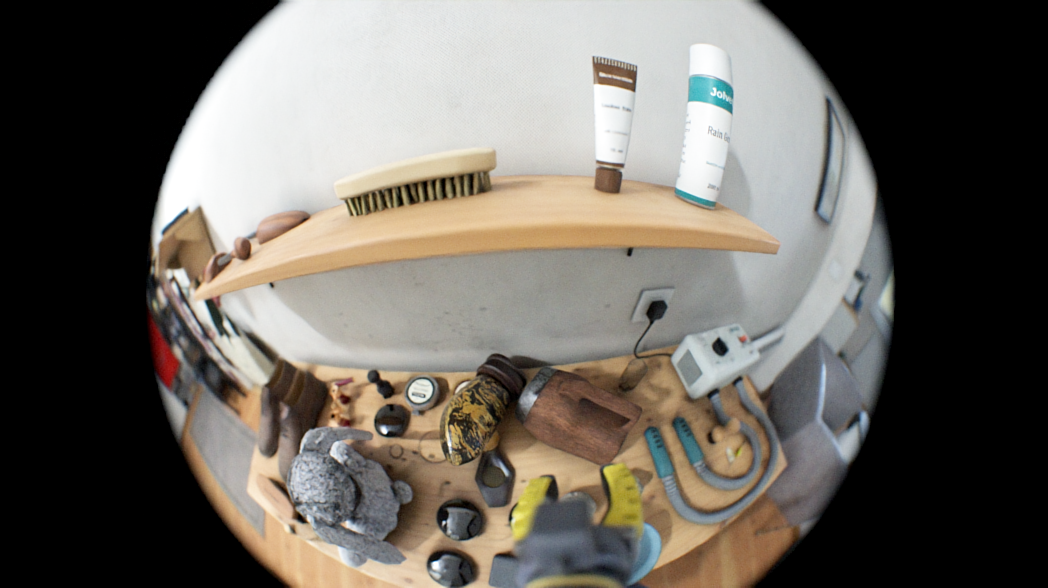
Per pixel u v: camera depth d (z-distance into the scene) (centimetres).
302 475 10.6
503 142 21.9
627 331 46.0
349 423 33.3
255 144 11.9
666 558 12.3
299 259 10.7
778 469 14.3
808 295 50.8
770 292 45.8
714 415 32.4
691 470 24.9
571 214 12.4
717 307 45.4
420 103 17.6
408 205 16.1
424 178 14.7
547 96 18.6
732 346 34.8
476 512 23.2
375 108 16.6
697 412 34.2
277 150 14.8
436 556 15.8
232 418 52.4
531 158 23.4
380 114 17.3
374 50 11.4
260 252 13.7
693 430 31.3
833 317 42.7
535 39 13.8
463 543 19.3
